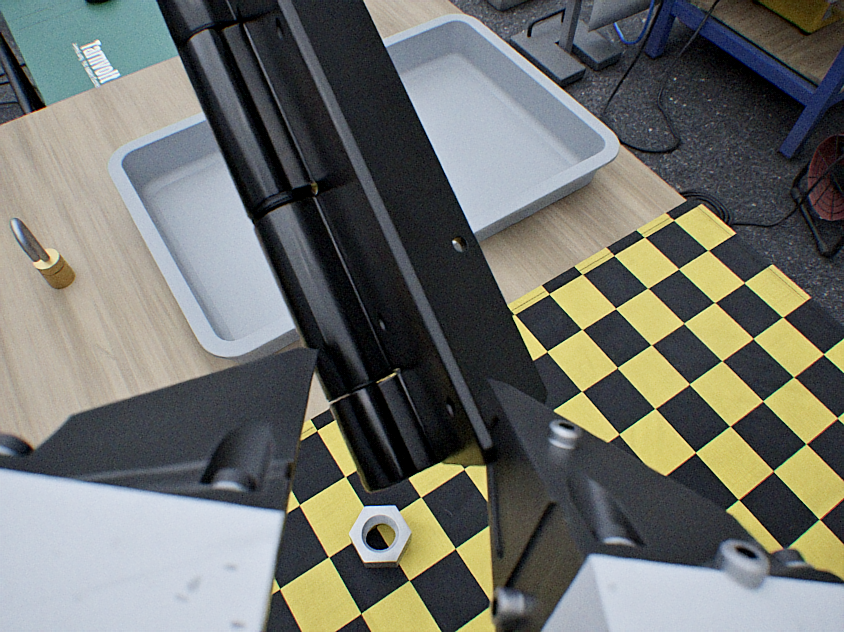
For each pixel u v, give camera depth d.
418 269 0.155
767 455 0.390
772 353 0.428
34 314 0.451
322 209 0.147
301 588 0.351
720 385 0.415
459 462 0.124
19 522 0.065
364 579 0.353
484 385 0.153
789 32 1.714
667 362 0.425
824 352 0.428
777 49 1.673
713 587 0.078
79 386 0.420
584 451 0.113
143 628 0.059
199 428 0.092
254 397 0.106
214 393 0.104
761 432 0.398
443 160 0.523
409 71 0.579
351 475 0.385
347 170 0.119
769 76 1.686
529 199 0.452
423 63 0.583
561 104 0.510
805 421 0.401
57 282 0.456
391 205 0.157
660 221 0.491
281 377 0.117
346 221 0.132
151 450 0.083
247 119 0.148
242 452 0.092
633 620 0.072
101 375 0.424
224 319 0.443
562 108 0.511
